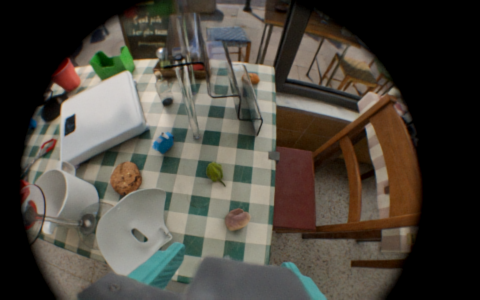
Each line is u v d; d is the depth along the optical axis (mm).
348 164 555
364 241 955
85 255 330
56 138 430
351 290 940
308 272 992
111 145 393
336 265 999
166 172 392
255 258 335
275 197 676
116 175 371
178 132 426
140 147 413
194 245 343
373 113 420
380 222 367
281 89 767
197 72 460
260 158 403
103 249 240
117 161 402
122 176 369
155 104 457
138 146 414
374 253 1011
